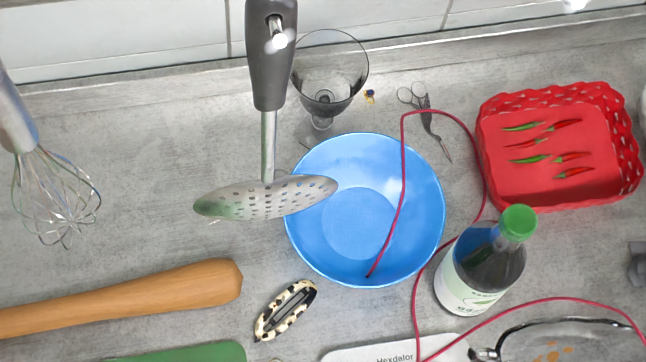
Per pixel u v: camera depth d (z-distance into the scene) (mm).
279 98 569
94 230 1201
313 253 1174
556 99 1261
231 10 1105
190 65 1197
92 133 1239
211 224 1211
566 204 1190
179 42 1154
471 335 1186
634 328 1158
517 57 1301
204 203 730
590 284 1213
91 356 1156
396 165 1205
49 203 1208
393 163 1206
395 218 1200
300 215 1187
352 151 1203
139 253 1195
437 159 1252
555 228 1233
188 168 1231
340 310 1187
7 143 558
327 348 1172
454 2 1177
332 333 1178
